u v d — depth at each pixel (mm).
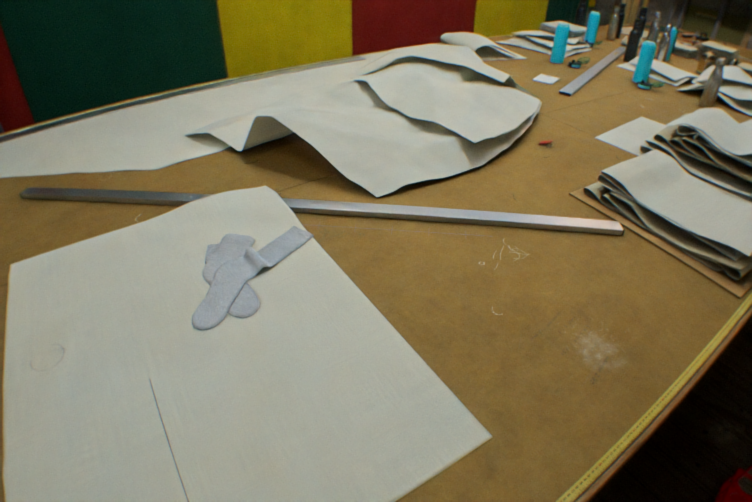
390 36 3775
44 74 2469
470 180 1373
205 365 809
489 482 644
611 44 3124
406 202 1266
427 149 1404
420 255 1077
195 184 1344
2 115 2436
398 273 1024
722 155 1415
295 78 2196
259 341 858
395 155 1365
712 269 1031
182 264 1039
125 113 1850
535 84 2191
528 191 1327
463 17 4101
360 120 1511
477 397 765
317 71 2294
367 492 632
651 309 934
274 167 1430
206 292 965
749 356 1832
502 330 889
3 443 656
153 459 659
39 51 2386
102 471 636
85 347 832
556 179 1391
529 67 2450
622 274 1027
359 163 1332
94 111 1870
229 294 943
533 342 863
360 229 1160
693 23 4938
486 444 694
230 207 1208
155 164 1451
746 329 1964
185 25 2816
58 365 793
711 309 931
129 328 876
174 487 626
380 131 1474
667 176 1290
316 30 3362
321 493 630
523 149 1562
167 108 1876
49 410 714
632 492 1386
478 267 1044
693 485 1387
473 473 656
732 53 2735
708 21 4785
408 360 828
